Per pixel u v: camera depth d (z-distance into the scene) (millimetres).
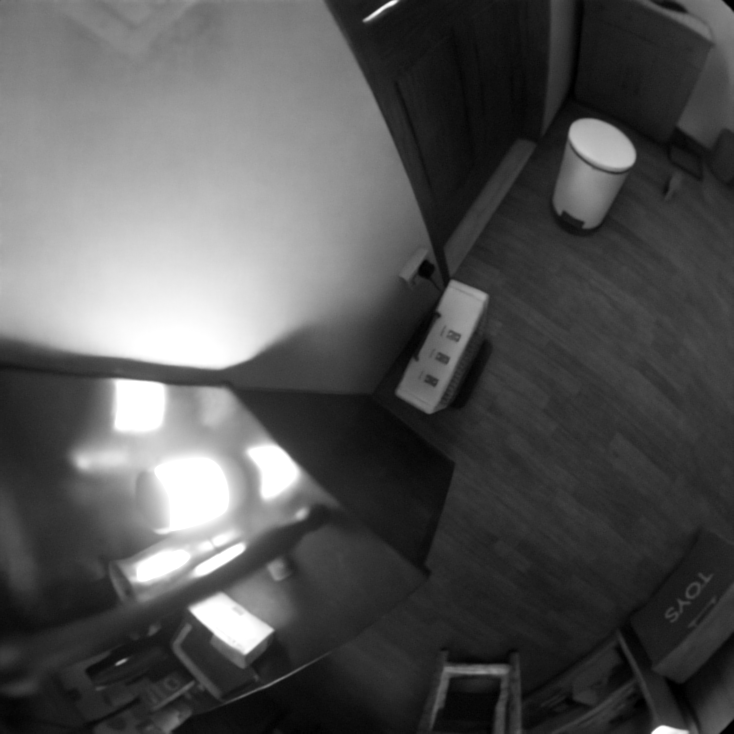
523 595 921
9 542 182
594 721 352
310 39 215
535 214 1078
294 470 404
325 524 368
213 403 473
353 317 750
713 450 650
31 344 189
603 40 487
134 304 287
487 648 921
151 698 337
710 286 704
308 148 342
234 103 225
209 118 219
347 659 1157
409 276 786
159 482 301
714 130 475
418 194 613
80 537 322
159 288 305
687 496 684
